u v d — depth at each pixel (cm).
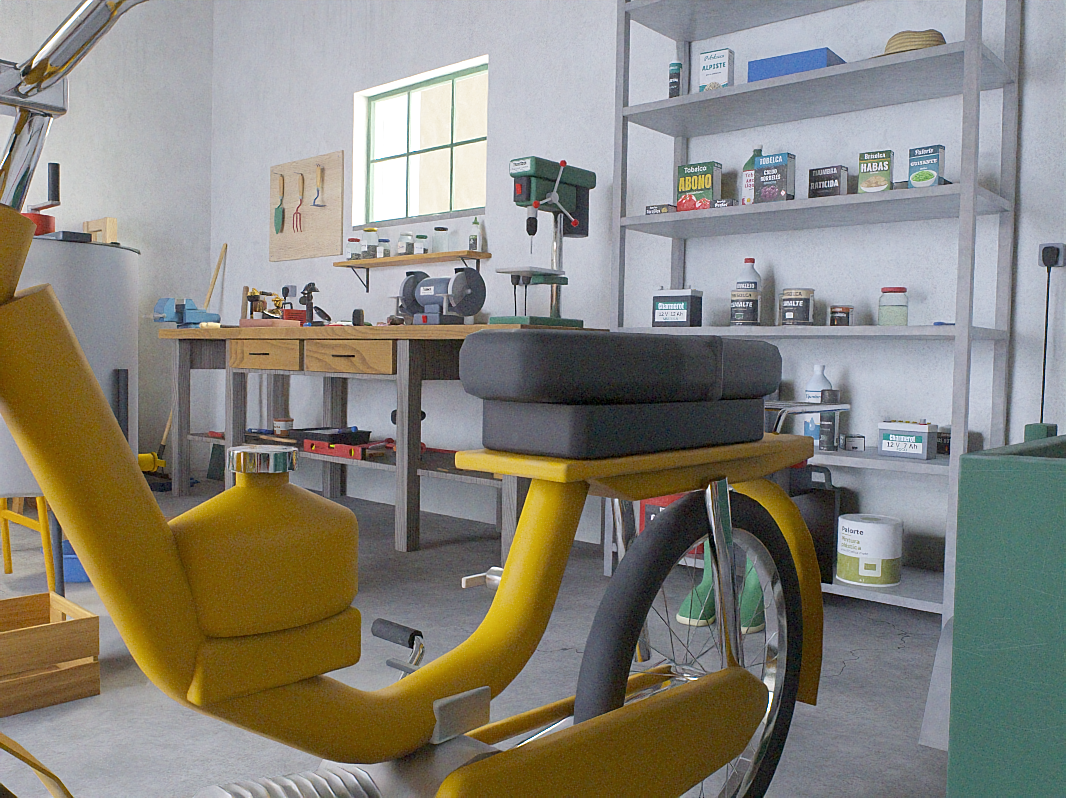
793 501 142.8
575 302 385.3
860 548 267.7
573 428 97.8
